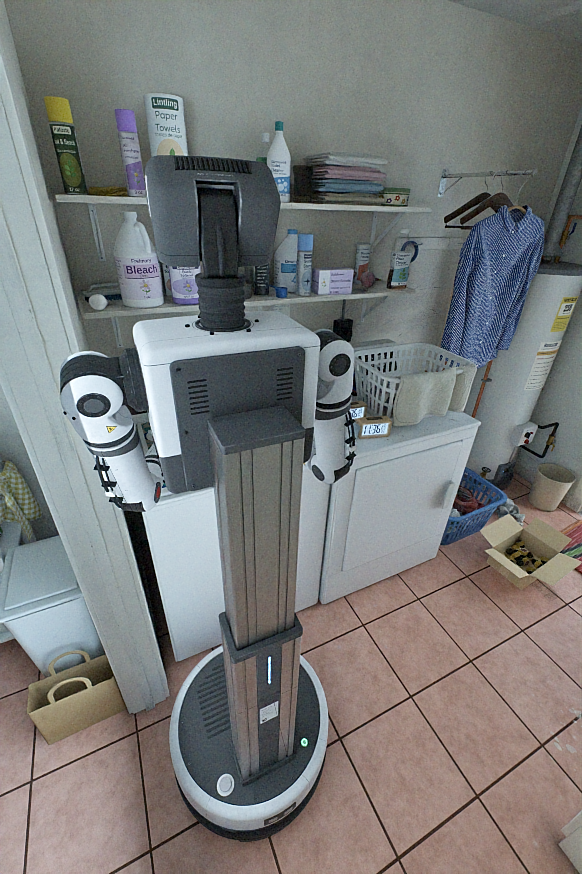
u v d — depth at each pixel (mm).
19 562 1387
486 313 1903
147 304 1417
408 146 1822
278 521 667
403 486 1680
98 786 1310
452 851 1205
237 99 1455
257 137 1541
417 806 1293
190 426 618
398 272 1840
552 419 2620
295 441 591
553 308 2108
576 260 2303
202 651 1676
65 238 1431
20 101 932
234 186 569
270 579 732
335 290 1739
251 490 606
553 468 2611
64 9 1167
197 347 570
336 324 2083
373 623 1852
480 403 2509
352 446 931
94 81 1268
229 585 727
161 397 582
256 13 1361
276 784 1129
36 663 1393
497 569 2139
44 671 1428
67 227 1418
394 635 1804
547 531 2207
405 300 2249
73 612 1333
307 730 1247
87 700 1379
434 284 2285
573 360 2427
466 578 2094
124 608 1193
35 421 831
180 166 533
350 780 1345
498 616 1905
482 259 1714
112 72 1276
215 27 1332
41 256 701
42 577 1336
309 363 662
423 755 1413
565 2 1580
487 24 1713
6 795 1283
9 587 1298
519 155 2112
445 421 1711
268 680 886
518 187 2212
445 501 1842
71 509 967
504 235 1717
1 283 695
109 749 1398
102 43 1235
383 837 1227
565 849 1204
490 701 1575
